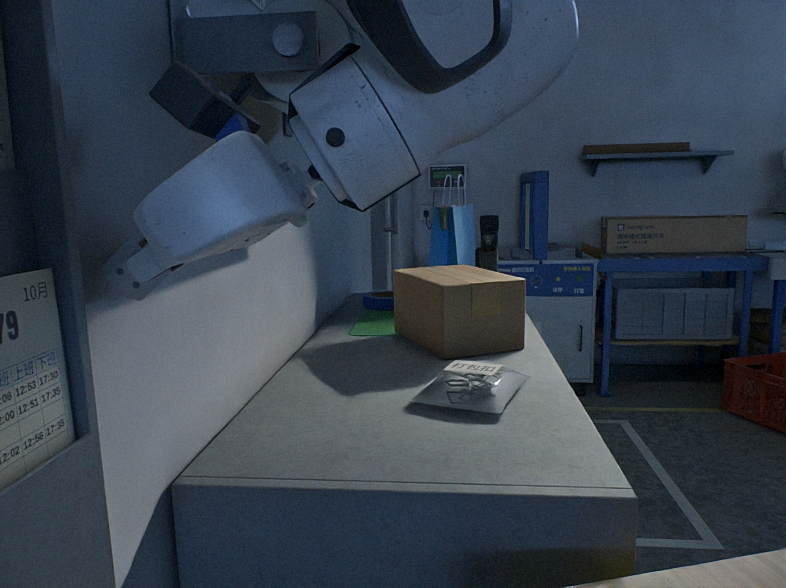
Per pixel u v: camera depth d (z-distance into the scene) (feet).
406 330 3.293
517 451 1.872
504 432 2.019
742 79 11.477
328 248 4.014
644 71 11.634
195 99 1.119
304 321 3.351
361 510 1.666
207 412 2.021
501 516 1.625
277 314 2.836
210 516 1.718
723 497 7.191
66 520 1.002
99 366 1.406
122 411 1.502
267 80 1.914
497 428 2.054
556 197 12.202
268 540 1.712
